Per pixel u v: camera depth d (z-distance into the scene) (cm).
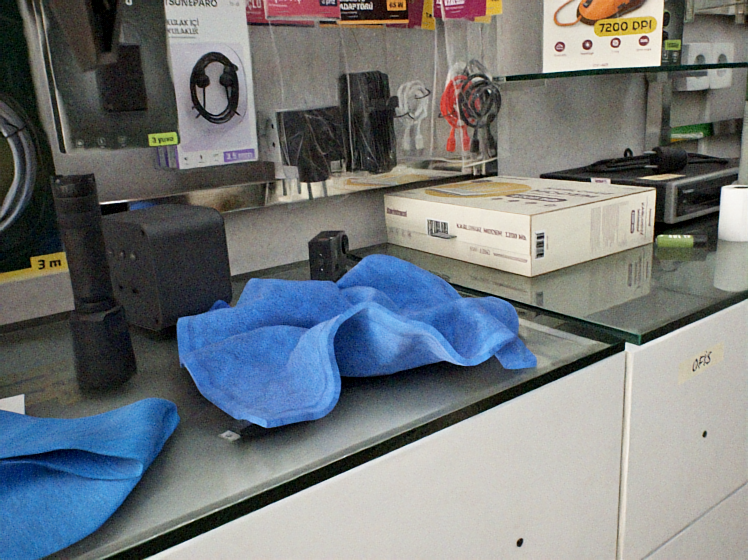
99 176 65.8
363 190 82.0
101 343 43.9
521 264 64.9
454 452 39.6
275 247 78.7
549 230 64.5
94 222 42.8
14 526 29.5
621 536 52.8
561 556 48.5
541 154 102.9
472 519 41.7
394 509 37.5
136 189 68.1
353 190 81.1
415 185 89.4
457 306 44.2
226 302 57.9
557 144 104.7
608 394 48.1
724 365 57.4
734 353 58.1
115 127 50.8
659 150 88.2
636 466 51.8
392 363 42.1
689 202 82.9
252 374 43.9
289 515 33.3
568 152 106.6
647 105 116.2
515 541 44.8
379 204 86.5
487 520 42.6
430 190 82.0
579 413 46.4
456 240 72.1
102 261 43.7
